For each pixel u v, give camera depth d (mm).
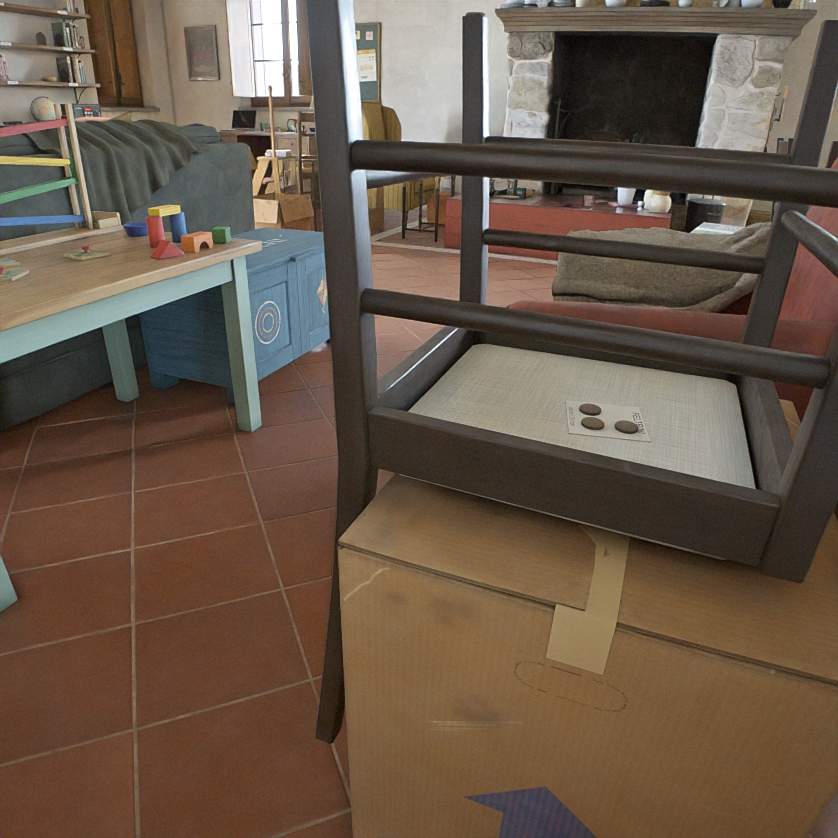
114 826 810
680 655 450
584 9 4152
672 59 4821
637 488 483
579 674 497
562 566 515
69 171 1679
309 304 2313
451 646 542
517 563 518
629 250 766
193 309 1945
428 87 6004
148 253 1500
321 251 2304
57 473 1632
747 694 441
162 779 877
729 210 4539
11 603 1182
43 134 1814
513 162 419
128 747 921
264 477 1646
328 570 1316
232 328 1731
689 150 696
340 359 545
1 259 1395
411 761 643
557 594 484
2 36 5154
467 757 602
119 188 1983
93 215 1822
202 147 2345
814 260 1141
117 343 1954
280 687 1039
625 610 472
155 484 1600
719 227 2002
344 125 456
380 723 635
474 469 542
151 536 1402
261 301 2023
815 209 1259
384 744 649
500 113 5850
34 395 1879
